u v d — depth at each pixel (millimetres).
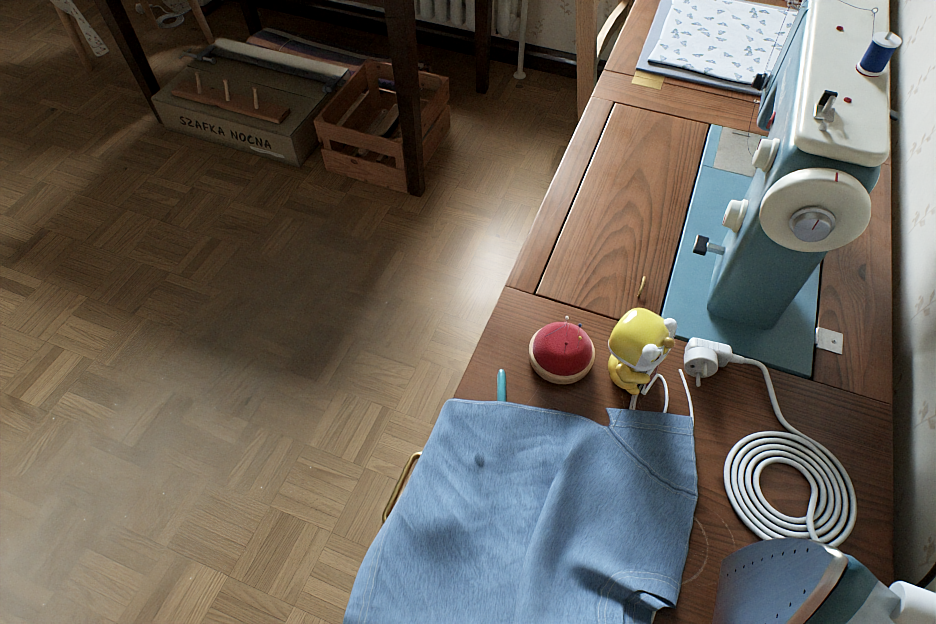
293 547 1332
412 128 1736
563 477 622
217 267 1789
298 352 1621
